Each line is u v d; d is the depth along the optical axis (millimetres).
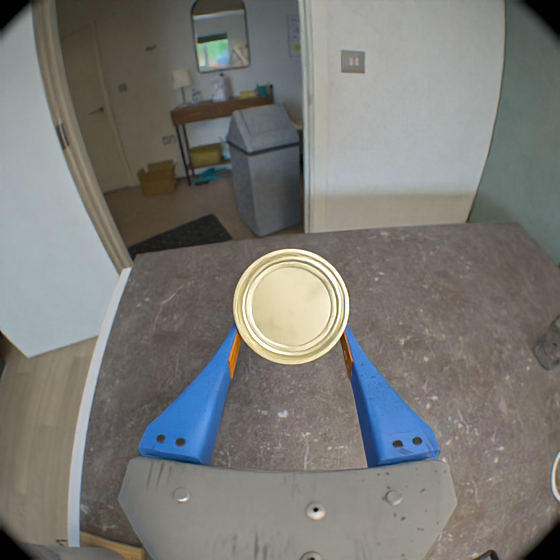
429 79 770
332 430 385
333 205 1162
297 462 353
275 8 1705
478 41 610
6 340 1351
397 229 735
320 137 927
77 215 935
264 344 176
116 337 528
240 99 2083
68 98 736
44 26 426
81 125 2194
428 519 57
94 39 1559
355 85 803
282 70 2181
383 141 964
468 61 687
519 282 561
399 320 522
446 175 1080
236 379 459
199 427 106
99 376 460
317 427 391
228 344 166
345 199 1146
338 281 172
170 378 462
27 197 775
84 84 1886
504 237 698
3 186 686
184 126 2424
